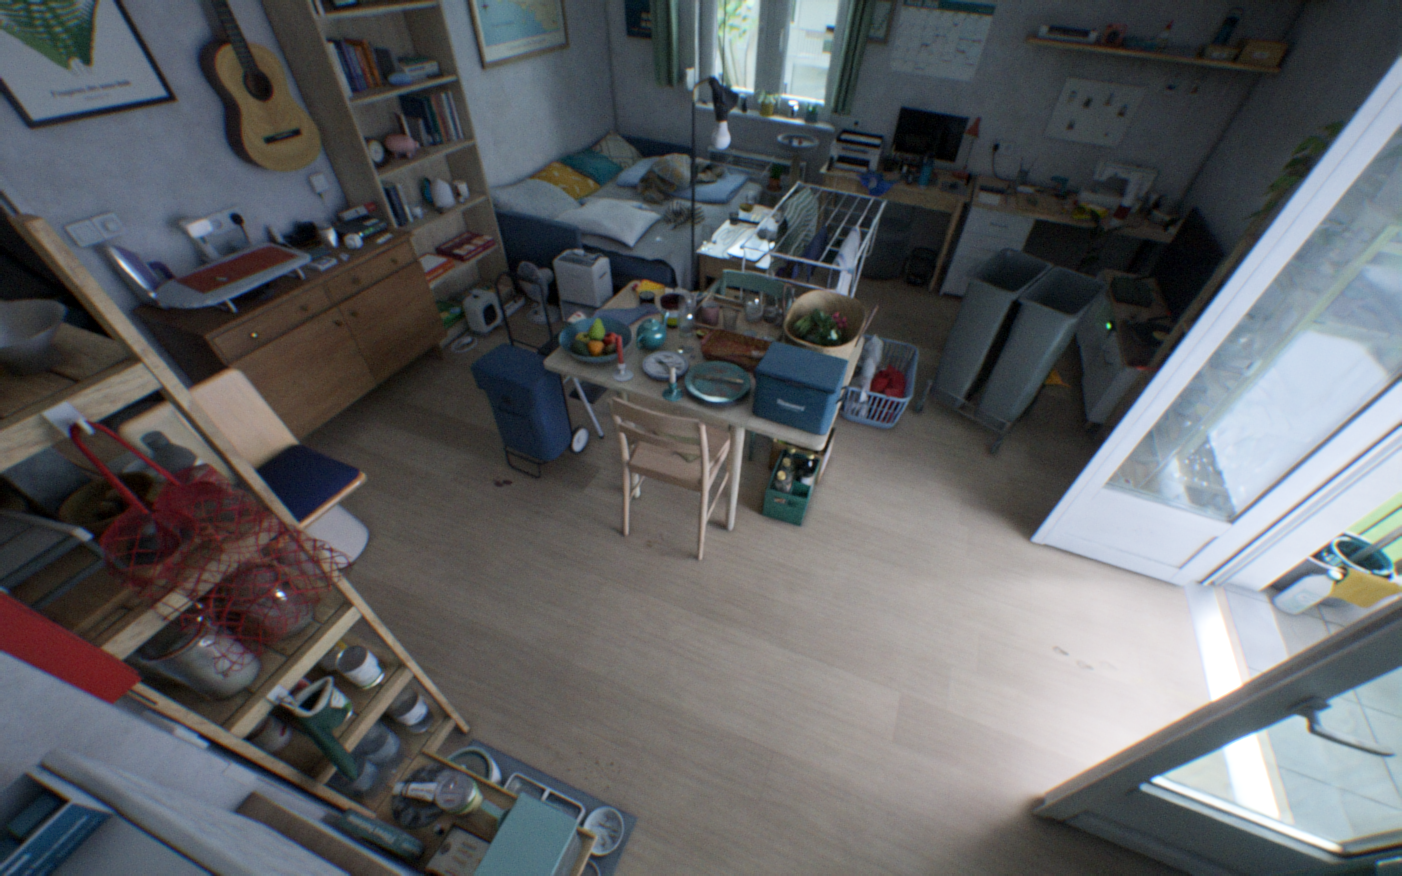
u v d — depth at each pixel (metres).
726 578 2.429
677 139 4.897
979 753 1.976
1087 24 3.488
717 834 1.760
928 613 2.363
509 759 1.875
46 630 0.677
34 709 0.683
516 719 1.969
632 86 4.738
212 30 2.232
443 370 3.349
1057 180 3.992
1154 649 2.303
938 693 2.121
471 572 2.378
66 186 1.986
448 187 3.250
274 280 2.453
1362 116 1.359
